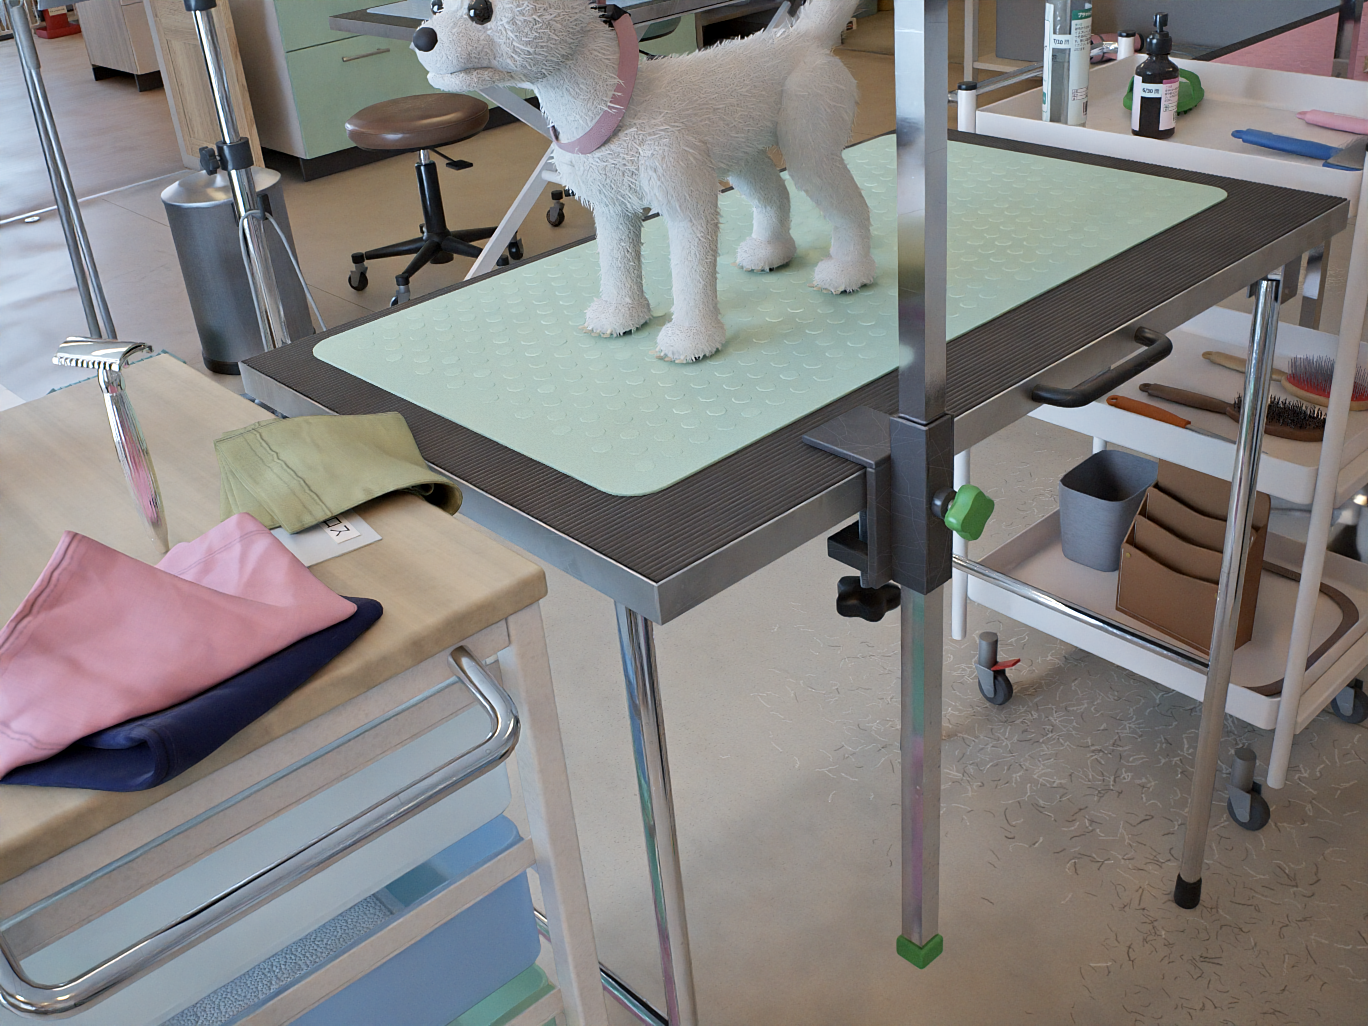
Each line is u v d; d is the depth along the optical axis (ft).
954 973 4.733
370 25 8.681
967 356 2.966
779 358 3.009
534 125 9.908
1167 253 3.416
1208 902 4.907
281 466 2.547
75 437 2.816
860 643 6.471
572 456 2.686
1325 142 4.579
